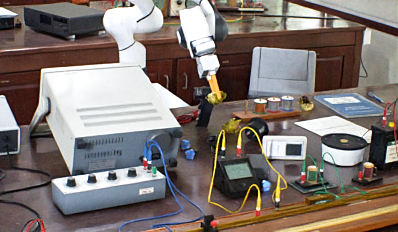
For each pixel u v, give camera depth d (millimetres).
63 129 2373
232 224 1959
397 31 5752
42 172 2383
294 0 6874
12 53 3911
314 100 3268
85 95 2464
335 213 2117
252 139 2749
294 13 5230
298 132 2862
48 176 2362
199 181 2380
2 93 3949
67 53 4072
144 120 2399
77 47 4069
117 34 3256
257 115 2982
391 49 5851
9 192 2233
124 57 3306
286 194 2312
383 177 2471
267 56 4348
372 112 3096
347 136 2643
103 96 2476
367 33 4972
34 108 4056
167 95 3467
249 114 2989
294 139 2566
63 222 2066
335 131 2882
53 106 2459
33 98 4037
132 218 2111
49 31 4279
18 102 4004
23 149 2571
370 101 3244
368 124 2989
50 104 2485
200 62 2702
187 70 4425
